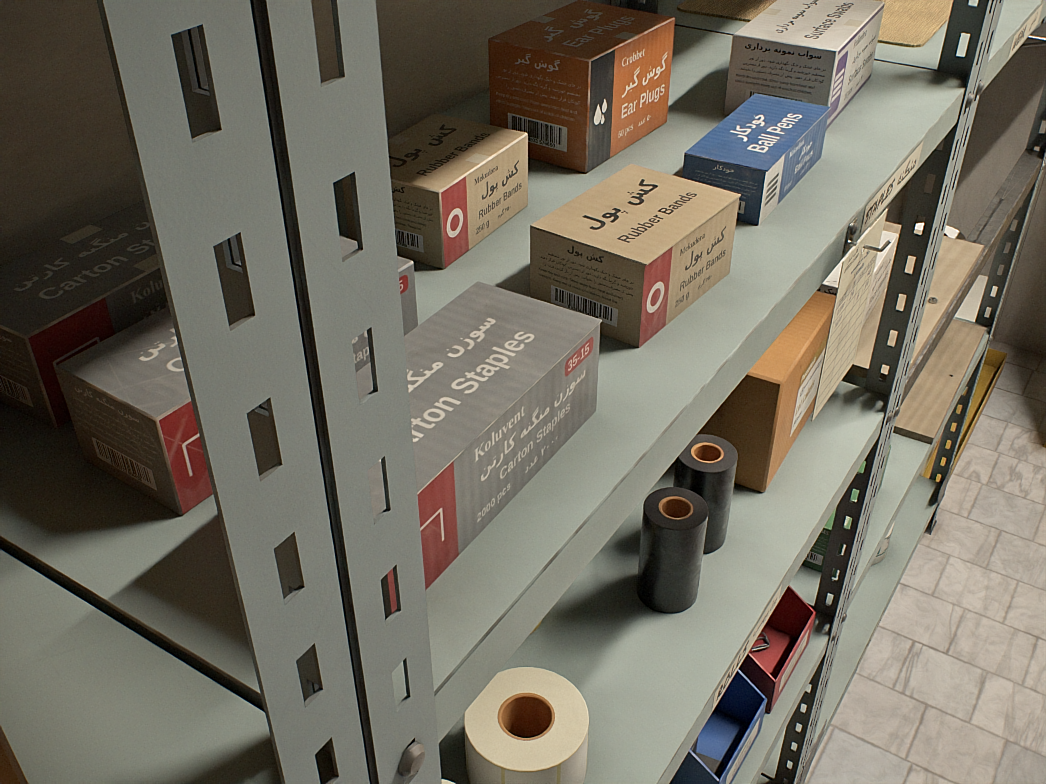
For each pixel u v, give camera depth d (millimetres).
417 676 415
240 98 242
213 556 505
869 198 831
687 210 675
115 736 422
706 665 953
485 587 487
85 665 451
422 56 969
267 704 332
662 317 665
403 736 422
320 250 283
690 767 1249
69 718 429
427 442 477
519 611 489
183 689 441
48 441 579
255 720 428
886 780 1928
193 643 461
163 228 235
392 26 920
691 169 794
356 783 400
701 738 1354
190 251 244
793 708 1420
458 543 500
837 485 1155
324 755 414
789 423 1152
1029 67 2718
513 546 509
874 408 1271
